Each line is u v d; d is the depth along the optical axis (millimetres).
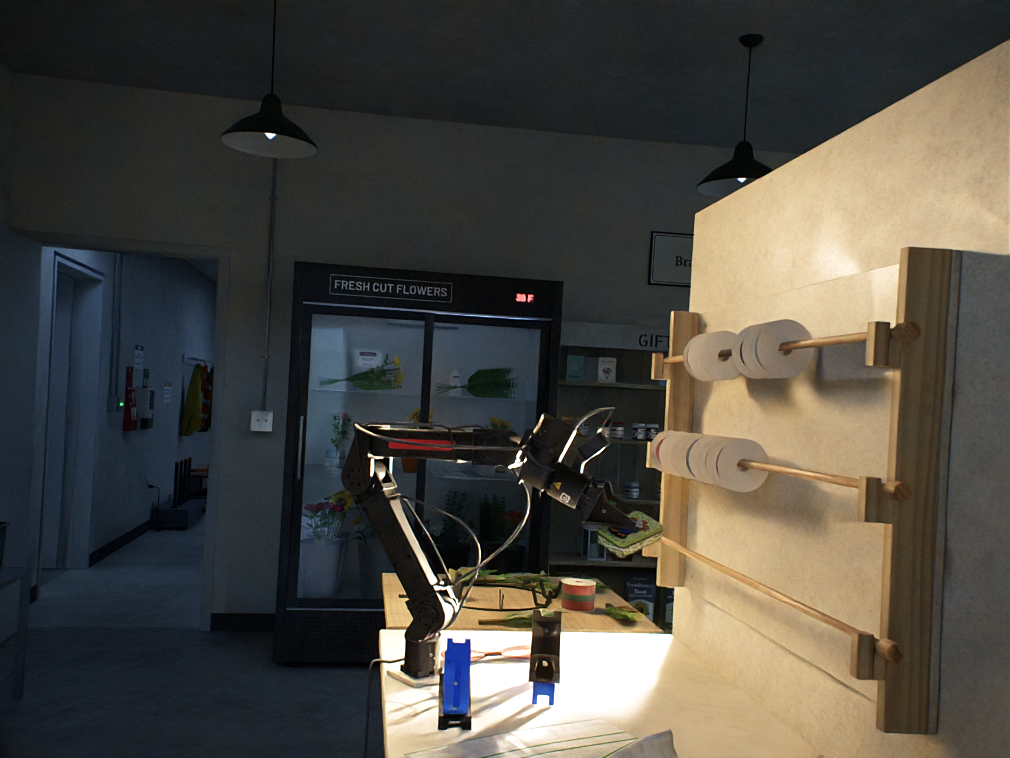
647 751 1278
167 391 9405
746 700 1588
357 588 5245
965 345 1091
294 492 4678
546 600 2286
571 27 4085
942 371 1103
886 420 1218
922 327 1099
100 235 5257
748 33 4068
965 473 1078
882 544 1214
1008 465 1011
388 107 5329
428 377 4768
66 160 5228
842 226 1384
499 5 3903
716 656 1768
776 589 1505
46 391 5901
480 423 5471
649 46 4253
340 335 5347
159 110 5295
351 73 4813
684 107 5063
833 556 1333
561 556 5470
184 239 5321
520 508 5480
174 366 9696
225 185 5350
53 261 5916
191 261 10093
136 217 5283
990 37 4035
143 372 8378
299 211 5411
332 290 4686
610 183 5677
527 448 1508
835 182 1413
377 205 5475
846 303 1334
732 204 1806
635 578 5492
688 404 1916
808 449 1421
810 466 1412
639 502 5378
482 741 1323
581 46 4289
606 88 4823
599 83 4755
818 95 4797
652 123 5364
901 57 4274
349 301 4700
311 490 5334
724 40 4152
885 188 1277
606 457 5677
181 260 9796
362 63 4661
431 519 5436
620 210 5688
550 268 5630
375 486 1617
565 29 4110
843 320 1340
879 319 1248
